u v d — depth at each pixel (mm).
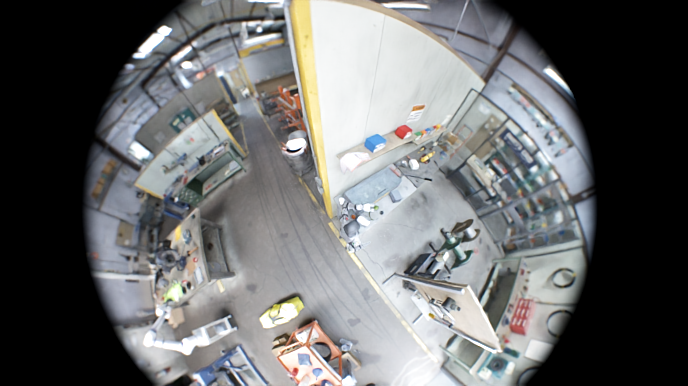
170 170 1605
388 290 1904
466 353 933
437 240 2260
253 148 3386
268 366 1162
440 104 1200
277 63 2862
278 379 1041
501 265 1837
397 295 1856
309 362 825
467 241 1954
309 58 324
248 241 2219
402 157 2045
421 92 835
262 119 4210
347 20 218
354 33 279
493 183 1835
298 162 2402
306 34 231
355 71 466
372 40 328
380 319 1683
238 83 7554
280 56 2682
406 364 1211
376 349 1424
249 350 1267
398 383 1008
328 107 597
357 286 1949
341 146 953
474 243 2178
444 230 2268
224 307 1590
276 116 4230
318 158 923
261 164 3069
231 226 2332
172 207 2010
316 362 853
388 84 628
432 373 1000
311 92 471
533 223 1322
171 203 1882
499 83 1046
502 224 2352
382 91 664
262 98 3468
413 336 1479
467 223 2020
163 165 1412
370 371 1207
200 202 2574
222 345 1187
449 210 2554
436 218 2469
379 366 1249
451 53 472
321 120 649
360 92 603
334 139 845
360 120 817
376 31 286
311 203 2590
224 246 2134
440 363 1086
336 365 1287
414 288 1890
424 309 1327
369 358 1344
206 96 2857
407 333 1521
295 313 1483
